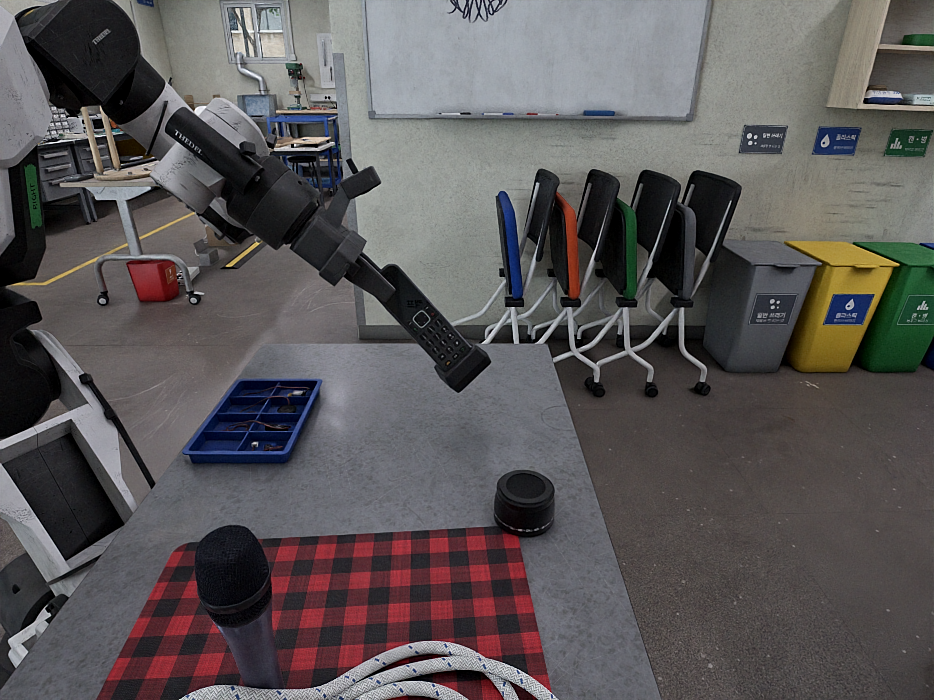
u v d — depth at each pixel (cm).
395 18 211.6
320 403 83.4
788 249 236.7
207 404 217.2
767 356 239.7
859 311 229.3
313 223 60.5
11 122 53.1
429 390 87.2
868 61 203.1
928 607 131.8
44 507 63.4
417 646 45.7
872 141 235.6
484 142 234.4
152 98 69.5
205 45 746.3
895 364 242.8
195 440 71.1
